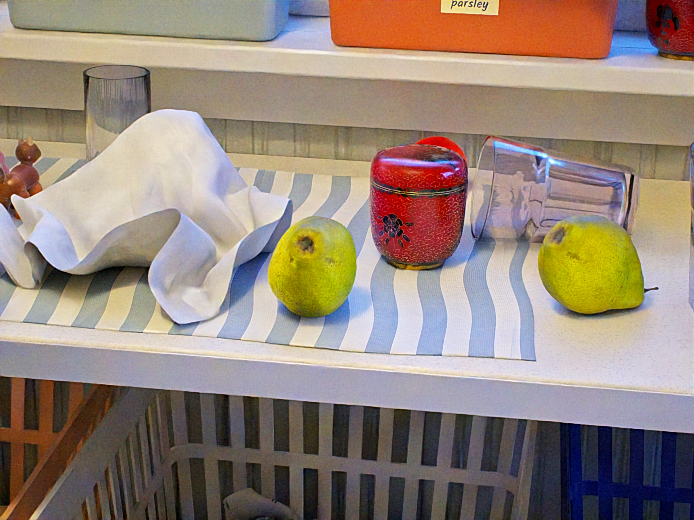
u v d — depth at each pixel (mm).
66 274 1152
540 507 1564
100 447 1313
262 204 1153
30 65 1470
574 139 1418
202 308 1087
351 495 1515
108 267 1153
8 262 1119
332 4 1353
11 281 1137
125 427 1379
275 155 1478
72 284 1134
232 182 1200
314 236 1040
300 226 1048
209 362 1025
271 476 1524
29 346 1041
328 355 1023
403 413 1551
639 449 1459
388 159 1154
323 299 1047
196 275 1135
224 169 1181
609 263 1066
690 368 1016
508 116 1419
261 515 1483
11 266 1120
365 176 1415
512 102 1414
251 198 1171
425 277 1165
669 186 1406
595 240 1064
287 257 1041
